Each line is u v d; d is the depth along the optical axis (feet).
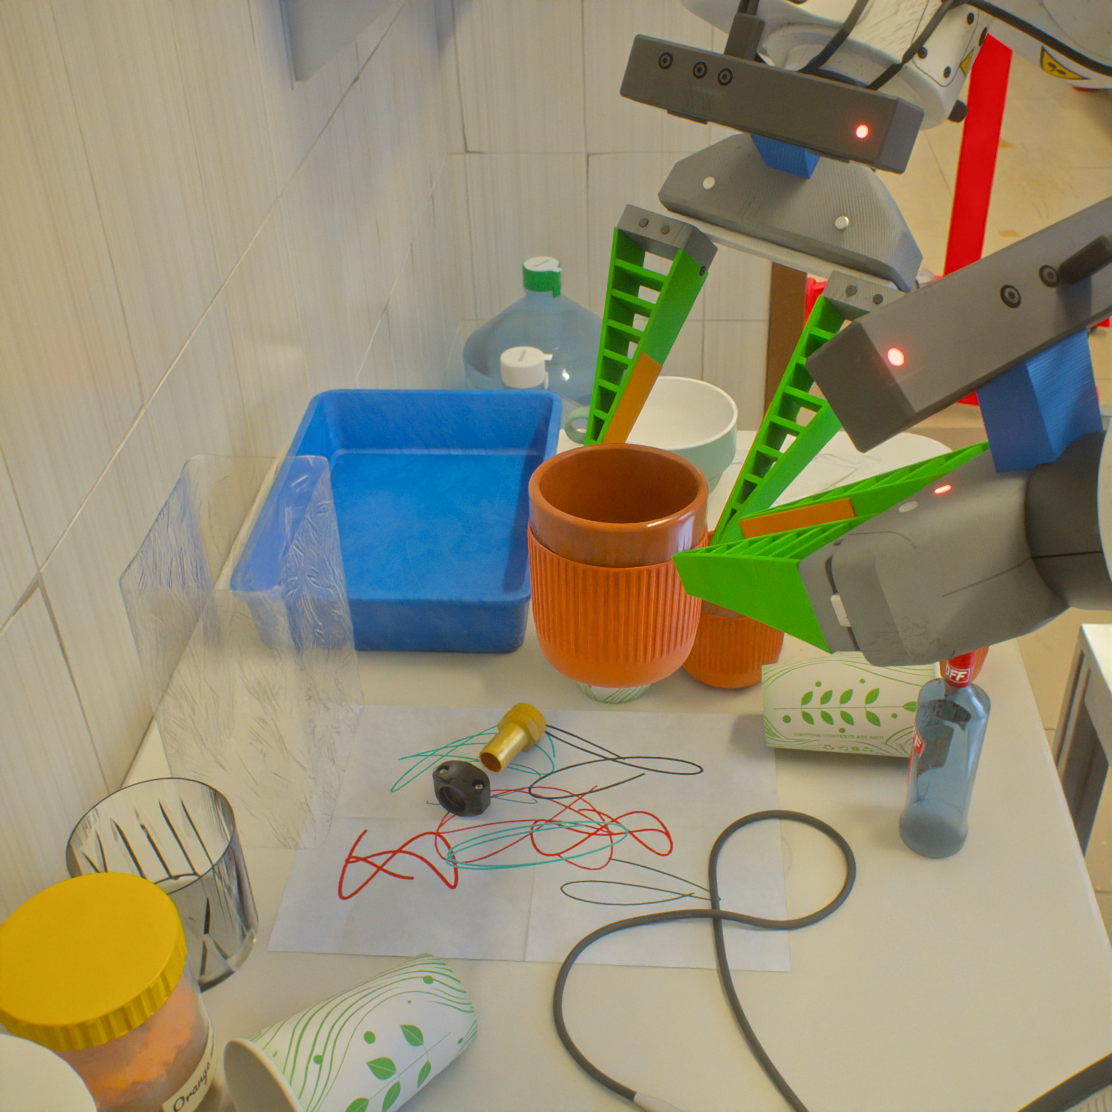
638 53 1.904
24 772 2.668
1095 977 2.484
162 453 3.365
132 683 3.199
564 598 1.928
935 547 1.263
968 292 1.215
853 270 1.962
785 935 2.582
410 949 2.586
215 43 3.704
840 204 1.931
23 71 2.620
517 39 7.093
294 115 4.480
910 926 2.591
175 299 3.437
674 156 7.383
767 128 1.803
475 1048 2.410
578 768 2.960
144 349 3.241
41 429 2.718
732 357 8.045
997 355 1.204
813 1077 2.341
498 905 2.664
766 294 7.801
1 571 2.564
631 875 2.713
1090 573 1.224
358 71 5.383
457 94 7.280
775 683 2.897
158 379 3.332
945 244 11.085
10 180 2.576
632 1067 2.368
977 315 1.210
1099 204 1.321
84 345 2.910
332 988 2.523
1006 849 2.736
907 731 2.815
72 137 2.837
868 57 1.919
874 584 1.281
